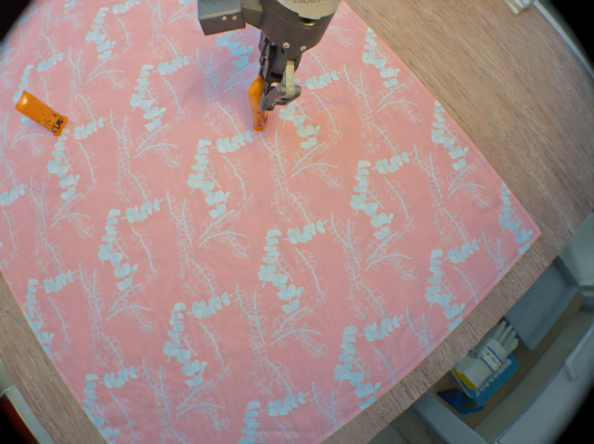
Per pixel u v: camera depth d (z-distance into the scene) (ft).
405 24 1.710
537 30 1.759
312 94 1.618
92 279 1.462
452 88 1.662
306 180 1.561
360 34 1.685
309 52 1.658
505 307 1.508
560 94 1.695
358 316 1.480
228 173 1.553
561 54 1.743
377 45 1.679
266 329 1.459
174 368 1.420
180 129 1.577
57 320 1.428
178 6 1.679
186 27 1.660
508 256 1.542
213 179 1.545
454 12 1.739
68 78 1.601
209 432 1.385
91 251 1.480
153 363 1.420
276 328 1.461
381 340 1.468
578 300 3.237
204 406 1.401
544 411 1.248
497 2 1.772
